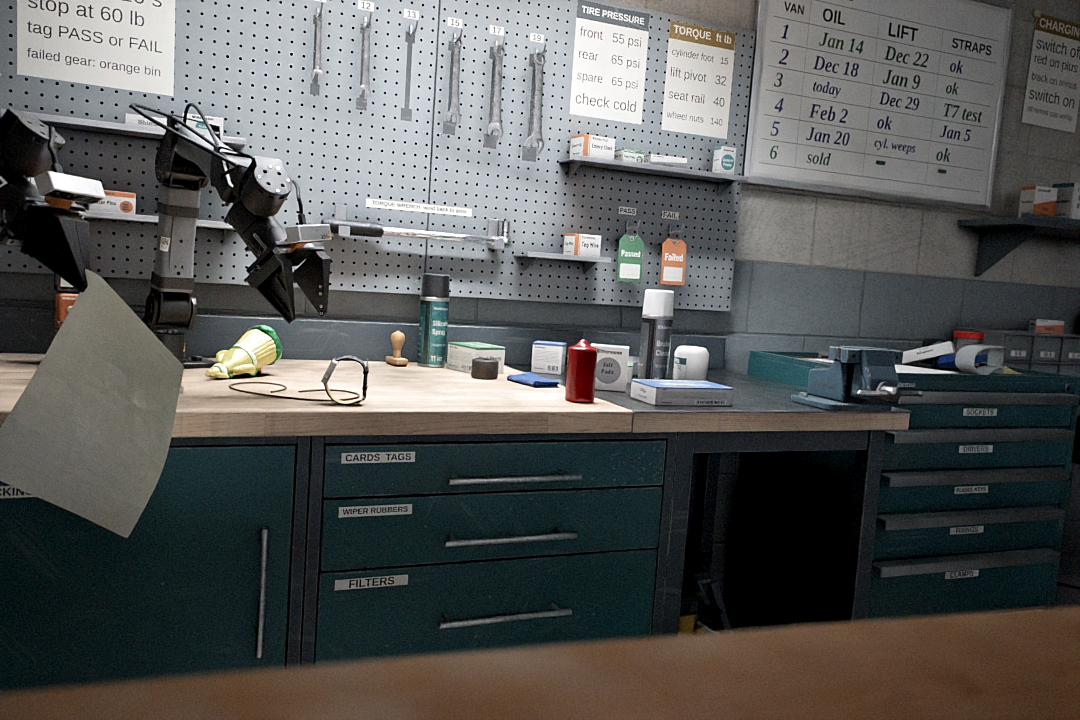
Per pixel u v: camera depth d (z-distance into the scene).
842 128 2.507
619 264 2.224
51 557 1.265
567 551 1.595
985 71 2.694
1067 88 2.855
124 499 1.222
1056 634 0.400
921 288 2.714
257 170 1.347
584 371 1.605
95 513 1.220
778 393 1.975
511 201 2.130
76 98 1.749
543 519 1.568
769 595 2.309
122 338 1.185
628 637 1.667
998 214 2.805
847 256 2.587
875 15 2.508
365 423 1.381
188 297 1.685
